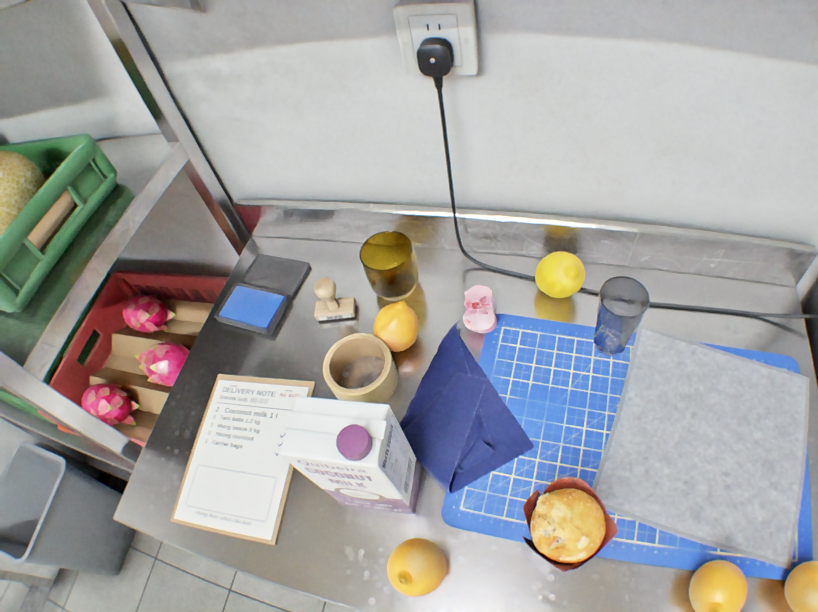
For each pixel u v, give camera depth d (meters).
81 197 0.593
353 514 0.559
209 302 1.067
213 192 0.782
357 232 0.794
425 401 0.626
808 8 0.359
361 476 0.425
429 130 0.627
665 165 0.573
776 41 0.396
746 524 0.463
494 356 0.649
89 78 0.656
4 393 0.897
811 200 0.535
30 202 0.513
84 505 1.199
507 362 0.640
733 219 0.607
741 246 0.605
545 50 0.494
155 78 0.612
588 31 0.461
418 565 0.456
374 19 0.509
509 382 0.623
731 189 0.569
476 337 0.676
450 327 0.692
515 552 0.506
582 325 0.654
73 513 1.156
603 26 0.451
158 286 1.057
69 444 0.936
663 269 0.688
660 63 0.465
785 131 0.474
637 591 0.456
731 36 0.411
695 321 0.632
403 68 0.557
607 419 0.572
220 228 0.928
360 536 0.542
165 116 0.648
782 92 0.438
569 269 0.615
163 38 0.576
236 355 0.721
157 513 0.589
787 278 0.624
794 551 0.433
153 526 0.579
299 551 0.541
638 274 0.693
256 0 0.511
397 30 0.486
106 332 1.038
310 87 0.608
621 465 0.534
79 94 0.689
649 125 0.534
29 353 0.485
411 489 0.529
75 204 0.598
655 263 0.682
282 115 0.659
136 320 1.003
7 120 0.776
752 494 0.480
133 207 0.619
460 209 0.713
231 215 0.839
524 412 0.596
